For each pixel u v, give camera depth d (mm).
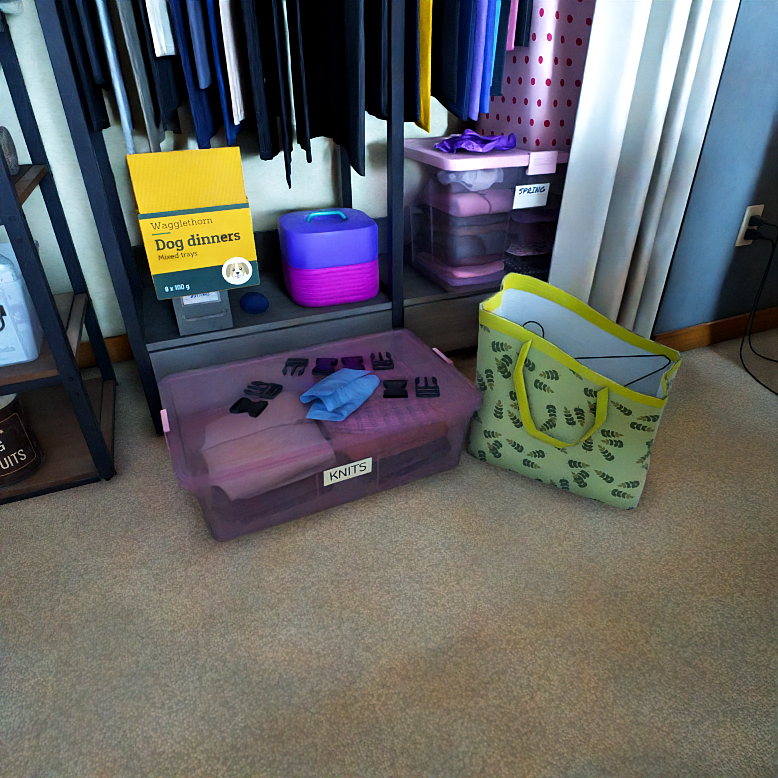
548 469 1130
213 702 759
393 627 862
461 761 693
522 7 1145
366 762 693
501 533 1032
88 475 1148
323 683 783
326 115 1313
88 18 937
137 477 1175
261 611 888
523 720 736
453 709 750
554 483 1141
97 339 1415
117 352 1607
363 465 1056
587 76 1148
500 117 1400
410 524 1054
